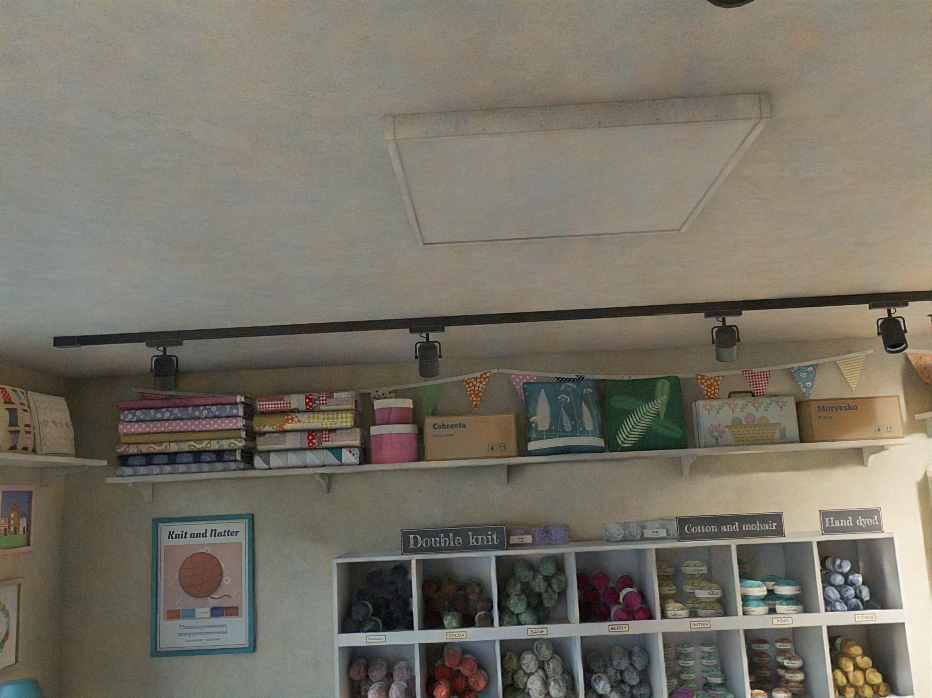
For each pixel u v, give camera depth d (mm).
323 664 3666
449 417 3559
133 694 3670
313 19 1069
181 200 1682
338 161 1524
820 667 3323
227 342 3194
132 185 1592
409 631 3326
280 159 1503
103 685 3680
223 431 3595
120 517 3793
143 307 2568
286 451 3572
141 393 3850
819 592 3304
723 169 1543
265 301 2567
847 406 3516
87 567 3763
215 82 1217
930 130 1516
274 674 3666
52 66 1153
